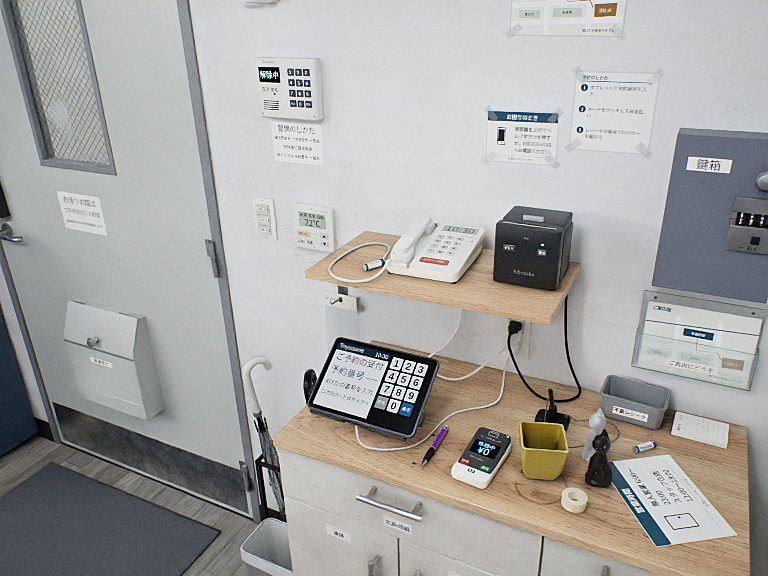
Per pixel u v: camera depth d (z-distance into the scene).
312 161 1.644
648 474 1.255
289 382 2.015
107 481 2.627
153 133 1.861
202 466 2.419
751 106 1.160
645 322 1.395
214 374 2.170
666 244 1.256
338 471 1.355
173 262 2.042
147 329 2.237
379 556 1.399
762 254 1.185
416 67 1.419
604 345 1.475
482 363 1.650
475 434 1.333
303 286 1.828
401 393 1.337
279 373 2.019
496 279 1.306
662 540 1.105
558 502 1.195
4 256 2.468
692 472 1.259
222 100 1.700
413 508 1.294
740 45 1.131
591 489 1.224
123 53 1.793
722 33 1.136
